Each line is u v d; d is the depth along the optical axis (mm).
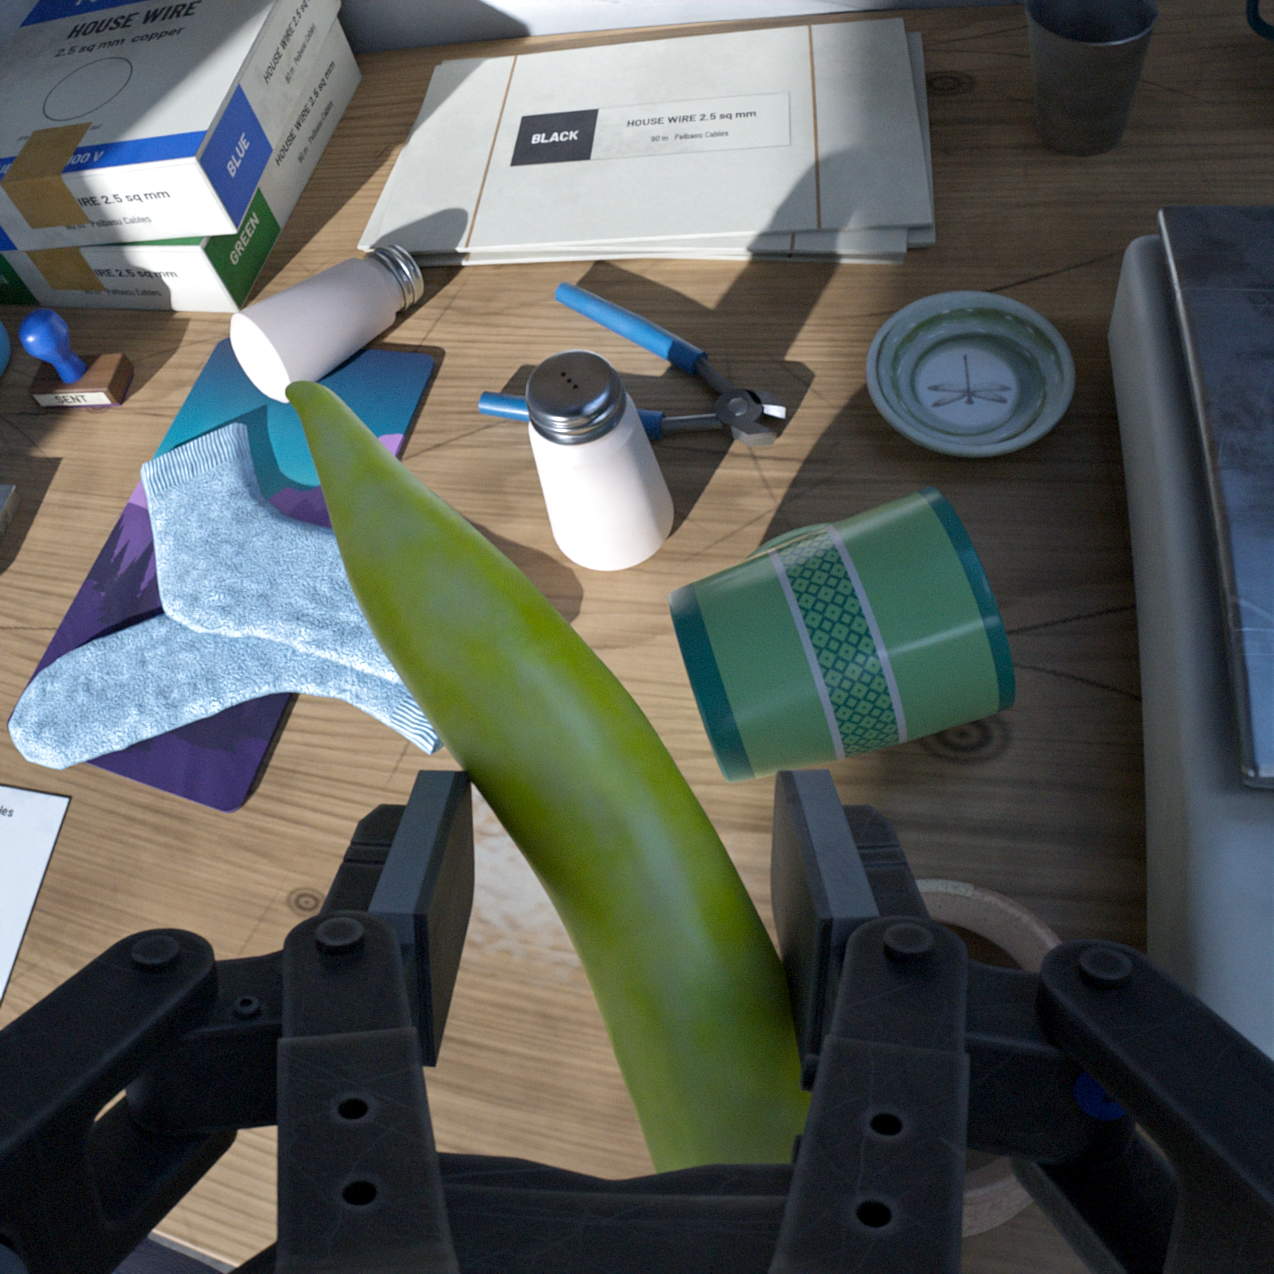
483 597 154
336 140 806
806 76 666
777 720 372
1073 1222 81
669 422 538
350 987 102
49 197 683
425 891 120
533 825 139
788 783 136
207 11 746
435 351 636
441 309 657
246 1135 386
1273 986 245
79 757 520
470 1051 385
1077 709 391
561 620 155
